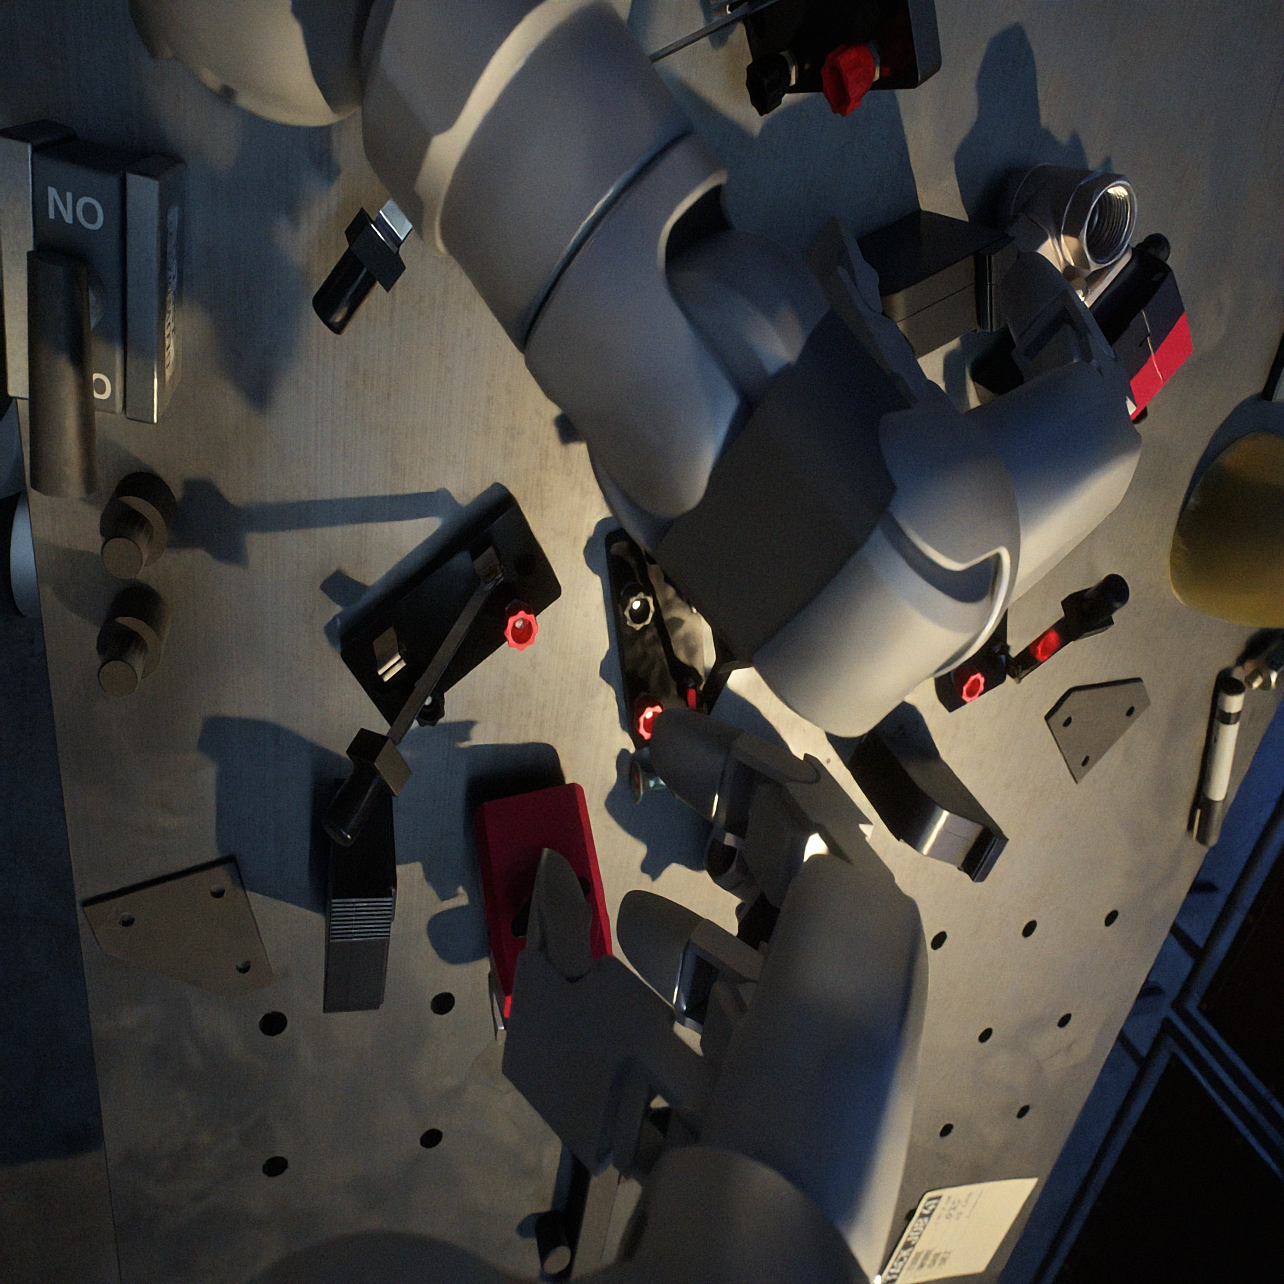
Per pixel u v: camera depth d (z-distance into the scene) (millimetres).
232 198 318
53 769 1246
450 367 368
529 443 394
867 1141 154
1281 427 557
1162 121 436
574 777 479
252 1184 521
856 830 227
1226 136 453
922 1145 779
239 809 418
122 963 430
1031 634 556
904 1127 163
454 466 386
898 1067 163
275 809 425
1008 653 523
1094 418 232
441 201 176
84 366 256
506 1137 582
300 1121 513
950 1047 727
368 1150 543
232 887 431
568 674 450
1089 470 221
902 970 178
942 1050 725
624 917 289
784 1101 157
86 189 259
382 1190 562
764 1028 169
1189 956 2644
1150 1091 2942
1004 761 599
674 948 275
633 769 488
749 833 246
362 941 389
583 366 175
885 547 166
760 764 250
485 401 379
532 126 163
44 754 1233
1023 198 405
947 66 388
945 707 544
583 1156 187
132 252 272
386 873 389
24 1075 1434
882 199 403
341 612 396
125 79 293
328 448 365
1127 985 788
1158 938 773
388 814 420
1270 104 454
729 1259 126
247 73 181
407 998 503
